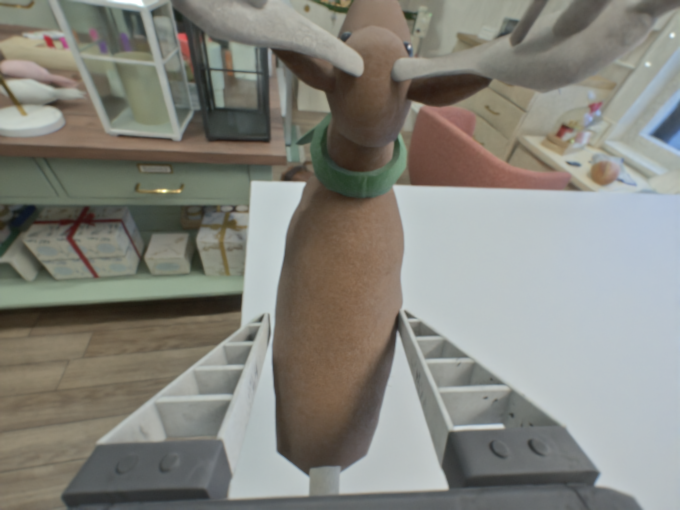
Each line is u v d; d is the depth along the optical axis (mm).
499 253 491
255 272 389
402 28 120
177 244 1095
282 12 89
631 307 446
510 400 99
